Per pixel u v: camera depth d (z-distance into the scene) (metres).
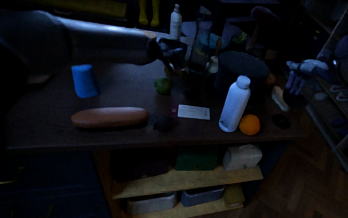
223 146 1.216
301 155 2.038
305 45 2.622
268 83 0.999
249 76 0.780
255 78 0.788
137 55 0.436
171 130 0.680
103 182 0.768
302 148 2.110
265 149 1.137
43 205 0.746
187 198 1.214
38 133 0.546
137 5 2.271
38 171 0.618
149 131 0.652
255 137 0.773
